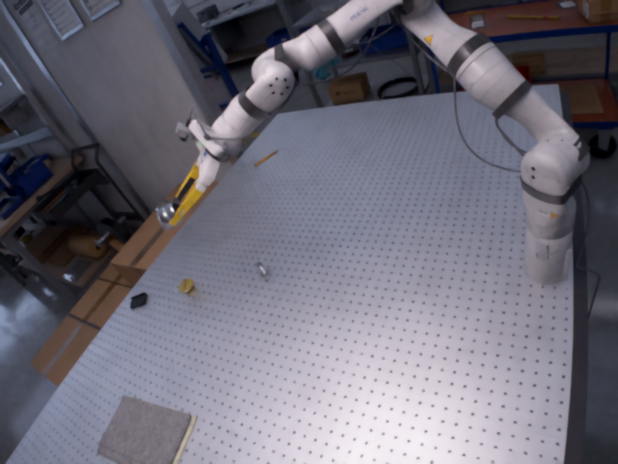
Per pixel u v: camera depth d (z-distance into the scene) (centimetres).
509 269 82.8
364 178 127.9
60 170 231.6
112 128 207.1
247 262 117.1
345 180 130.9
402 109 154.2
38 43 178.0
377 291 91.9
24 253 213.0
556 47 308.2
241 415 79.4
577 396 58.7
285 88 67.8
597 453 103.3
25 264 317.0
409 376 73.4
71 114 214.5
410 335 80.1
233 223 135.7
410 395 70.5
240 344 94.4
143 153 212.3
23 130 258.8
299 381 81.1
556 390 60.7
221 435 77.2
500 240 89.5
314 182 136.7
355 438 68.3
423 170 120.0
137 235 180.3
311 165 146.1
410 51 264.8
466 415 63.9
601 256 154.5
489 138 120.2
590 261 155.1
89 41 163.1
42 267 223.3
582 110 191.2
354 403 73.3
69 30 161.7
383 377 75.3
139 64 161.9
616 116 178.3
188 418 81.3
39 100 218.6
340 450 67.1
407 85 318.1
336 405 74.2
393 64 395.8
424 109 148.2
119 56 162.9
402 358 76.9
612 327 131.0
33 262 218.1
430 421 65.5
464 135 126.1
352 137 151.1
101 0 141.7
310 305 96.0
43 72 193.7
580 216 85.7
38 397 211.9
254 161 165.7
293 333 91.4
